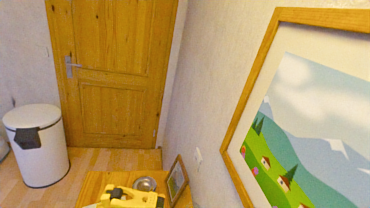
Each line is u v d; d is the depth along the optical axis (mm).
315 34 290
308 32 304
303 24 307
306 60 301
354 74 230
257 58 422
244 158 448
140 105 1876
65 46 1462
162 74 1761
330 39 265
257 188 390
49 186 1563
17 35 1387
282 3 392
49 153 1429
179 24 1569
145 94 1831
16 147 1307
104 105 1798
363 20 218
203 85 870
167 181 856
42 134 1320
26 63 1497
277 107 356
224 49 670
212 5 859
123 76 1681
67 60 1511
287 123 327
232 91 575
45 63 1525
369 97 212
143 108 1910
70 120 1808
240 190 435
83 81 1634
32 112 1362
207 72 832
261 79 415
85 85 1660
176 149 1344
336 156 241
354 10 229
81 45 1483
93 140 1985
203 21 983
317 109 274
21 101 1648
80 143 1972
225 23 685
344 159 231
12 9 1302
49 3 1313
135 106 1871
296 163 300
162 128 2120
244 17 548
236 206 486
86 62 1558
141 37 1539
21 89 1595
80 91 1687
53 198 1485
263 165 378
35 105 1448
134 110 1893
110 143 2050
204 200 711
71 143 1950
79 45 1480
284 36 357
